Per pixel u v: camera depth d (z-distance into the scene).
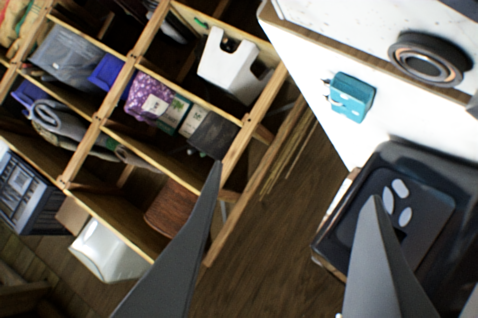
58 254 2.775
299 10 0.212
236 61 1.941
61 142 2.152
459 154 0.278
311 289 2.136
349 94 0.244
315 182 2.223
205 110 2.316
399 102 0.243
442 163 0.284
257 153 2.375
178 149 2.494
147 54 2.788
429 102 0.216
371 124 0.340
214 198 0.129
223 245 2.275
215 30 2.005
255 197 2.333
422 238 0.269
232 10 2.601
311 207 2.208
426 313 0.116
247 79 2.048
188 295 0.105
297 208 2.234
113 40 2.918
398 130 0.309
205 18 1.988
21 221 2.126
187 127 2.347
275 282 2.210
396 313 0.117
